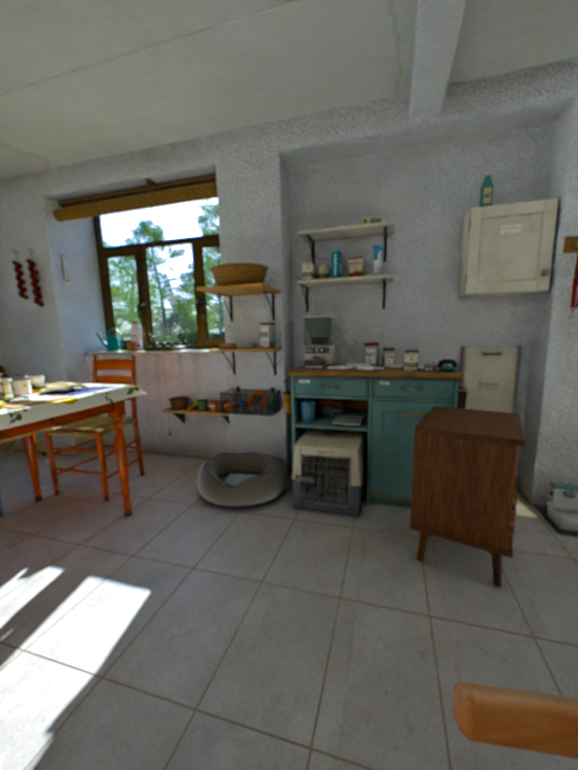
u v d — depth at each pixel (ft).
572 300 5.642
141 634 3.798
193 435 9.376
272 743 2.756
